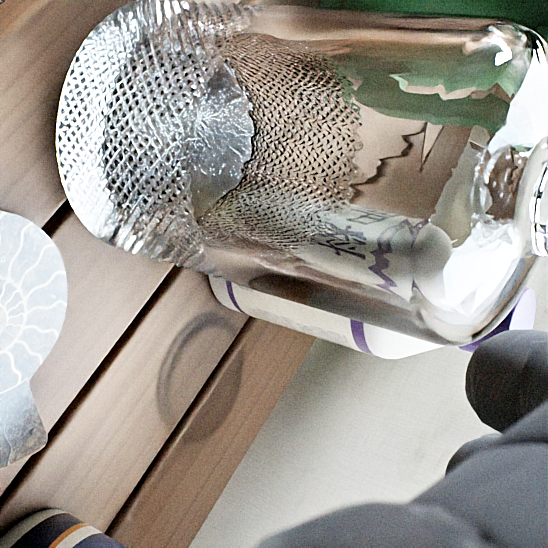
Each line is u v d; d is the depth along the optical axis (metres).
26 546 0.328
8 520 0.340
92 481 0.377
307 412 0.526
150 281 0.380
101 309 0.358
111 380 0.373
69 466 0.363
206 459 0.449
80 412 0.361
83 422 0.364
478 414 0.102
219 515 0.498
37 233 0.303
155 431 0.407
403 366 0.526
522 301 0.341
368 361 0.537
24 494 0.344
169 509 0.431
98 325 0.358
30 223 0.299
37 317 0.311
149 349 0.390
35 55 0.301
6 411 0.309
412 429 0.494
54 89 0.311
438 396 0.503
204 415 0.439
